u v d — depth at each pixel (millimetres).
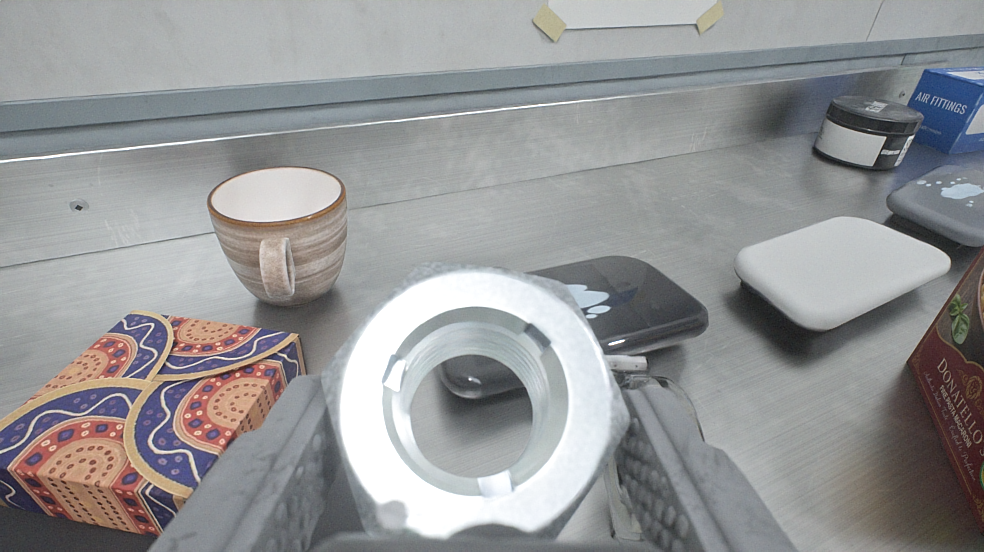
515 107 518
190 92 396
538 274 372
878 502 271
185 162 414
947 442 299
